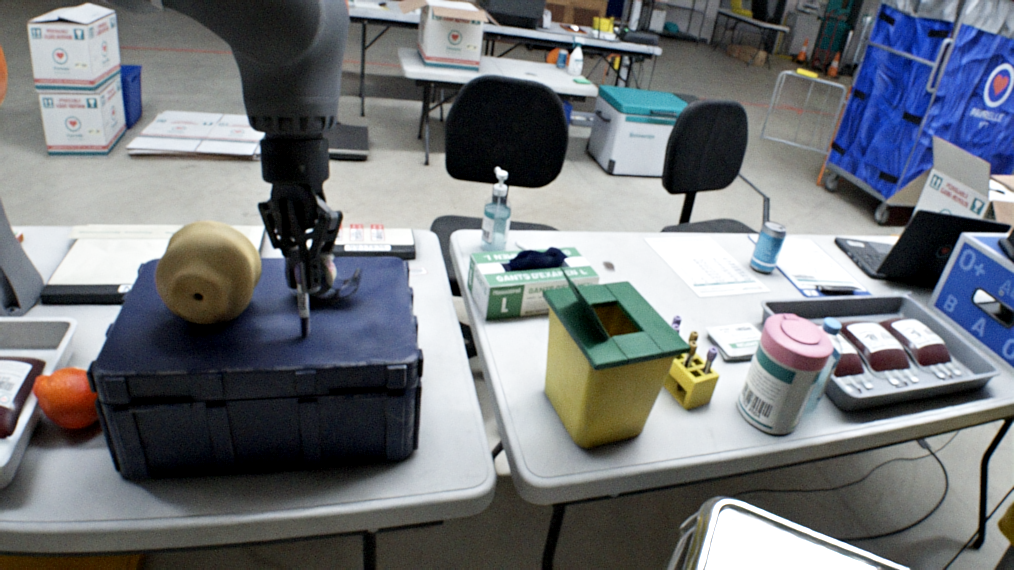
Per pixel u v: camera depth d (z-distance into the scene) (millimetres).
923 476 2050
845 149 4510
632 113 3974
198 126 3483
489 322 1128
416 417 793
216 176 3075
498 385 983
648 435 943
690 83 7779
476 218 2075
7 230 869
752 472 1038
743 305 1363
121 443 652
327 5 586
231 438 702
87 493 656
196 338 693
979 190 2235
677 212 3794
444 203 3287
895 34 4041
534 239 1460
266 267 850
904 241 1523
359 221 2934
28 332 816
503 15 4273
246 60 587
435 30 3372
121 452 664
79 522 623
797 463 1074
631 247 1519
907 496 1951
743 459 947
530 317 1167
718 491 1845
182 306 672
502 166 2032
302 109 614
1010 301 1314
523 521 1627
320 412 728
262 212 697
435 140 4139
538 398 971
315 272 686
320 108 629
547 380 961
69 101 2834
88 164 2929
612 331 1011
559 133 2019
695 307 1316
